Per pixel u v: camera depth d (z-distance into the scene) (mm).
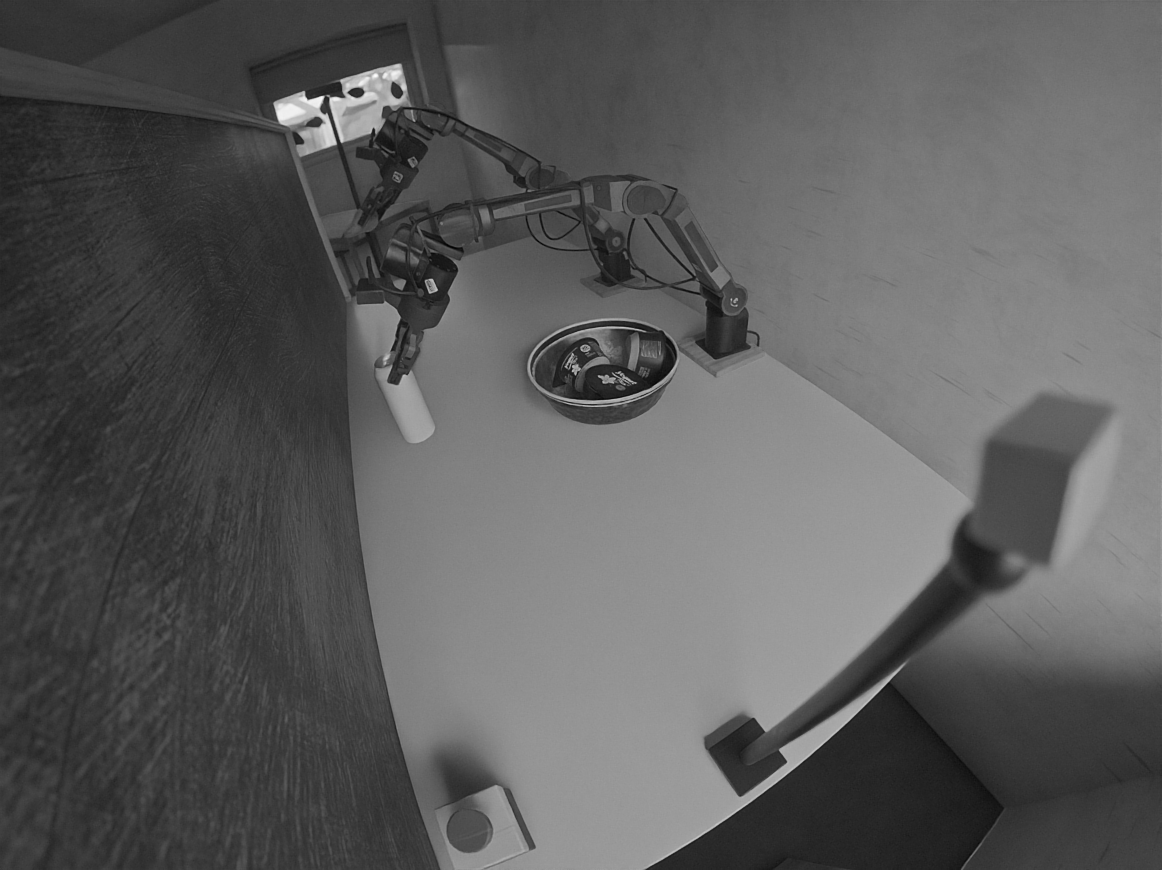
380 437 822
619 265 1155
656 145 1052
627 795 347
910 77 440
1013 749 587
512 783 366
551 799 351
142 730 120
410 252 555
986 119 375
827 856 685
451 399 885
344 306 1378
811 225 759
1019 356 479
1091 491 58
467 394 890
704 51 752
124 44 1183
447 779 371
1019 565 79
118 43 1143
